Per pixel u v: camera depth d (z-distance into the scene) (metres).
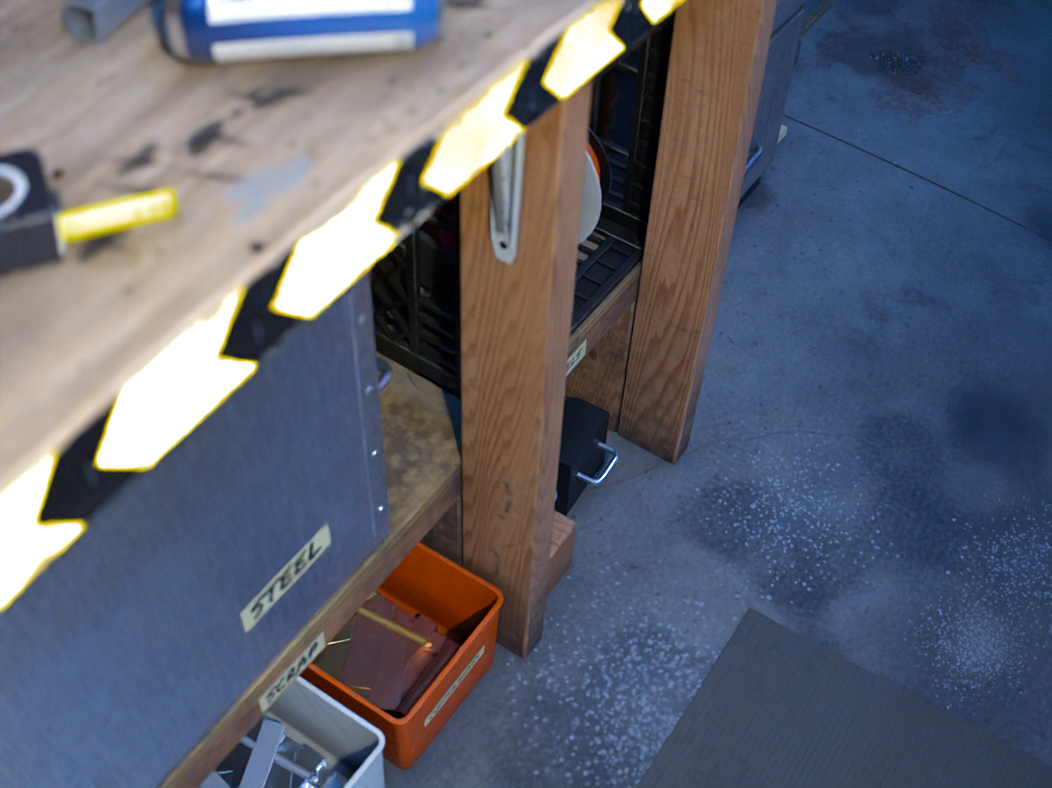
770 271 1.805
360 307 0.874
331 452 0.940
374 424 0.980
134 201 0.528
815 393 1.645
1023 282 1.818
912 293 1.787
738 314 1.741
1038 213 1.938
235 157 0.578
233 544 0.872
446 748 1.287
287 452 0.881
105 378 0.481
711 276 1.300
